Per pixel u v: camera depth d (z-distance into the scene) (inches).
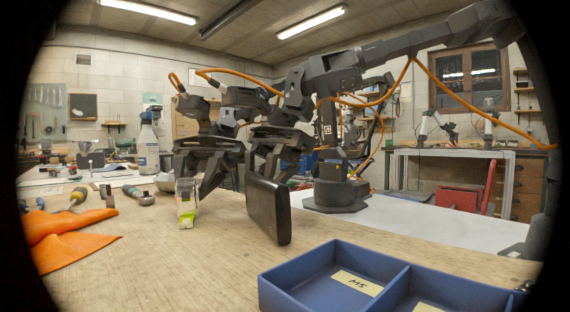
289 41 158.04
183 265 8.94
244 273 8.43
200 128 17.58
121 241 10.96
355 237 11.42
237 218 14.64
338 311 6.18
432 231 20.56
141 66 136.17
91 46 115.94
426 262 8.68
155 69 142.14
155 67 142.03
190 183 14.48
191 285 7.62
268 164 13.60
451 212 25.55
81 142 113.52
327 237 11.52
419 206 28.57
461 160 115.09
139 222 13.84
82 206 17.09
